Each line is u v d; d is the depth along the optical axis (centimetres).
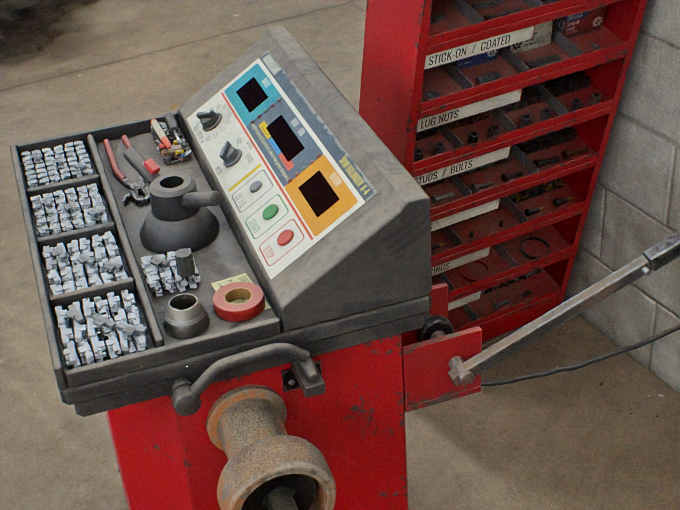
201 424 158.0
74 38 462.3
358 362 161.8
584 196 255.3
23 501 238.1
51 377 273.3
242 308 151.8
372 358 162.3
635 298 256.8
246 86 193.5
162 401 155.2
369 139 162.7
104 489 239.6
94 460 247.4
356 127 166.2
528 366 265.3
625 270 166.0
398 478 177.5
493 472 236.6
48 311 153.3
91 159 199.1
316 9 472.8
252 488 140.7
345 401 164.9
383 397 167.1
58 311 155.2
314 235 154.9
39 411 262.7
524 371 263.9
